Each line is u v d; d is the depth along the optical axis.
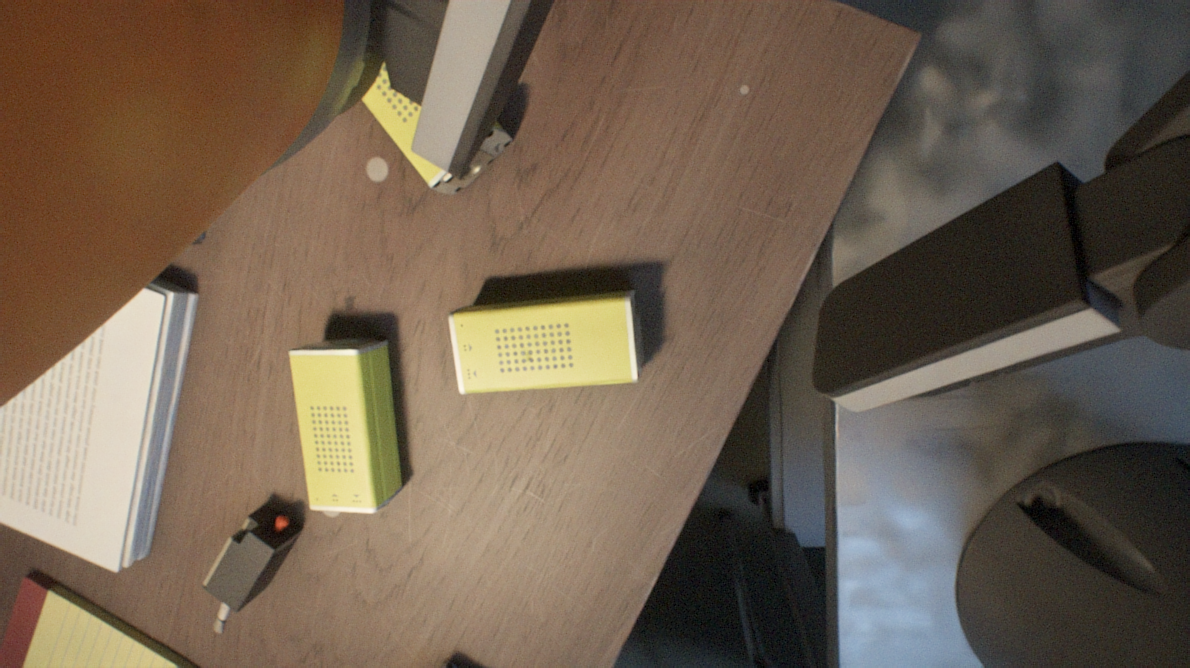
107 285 0.057
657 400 0.339
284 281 0.363
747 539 1.116
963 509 0.447
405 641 0.402
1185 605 0.322
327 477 0.343
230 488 0.401
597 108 0.313
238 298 0.370
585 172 0.320
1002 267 0.068
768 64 0.295
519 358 0.309
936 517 0.451
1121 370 0.410
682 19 0.297
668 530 0.354
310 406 0.335
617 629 0.374
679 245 0.320
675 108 0.306
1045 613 0.383
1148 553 0.351
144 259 0.062
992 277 0.069
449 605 0.391
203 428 0.395
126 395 0.370
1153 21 0.368
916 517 0.454
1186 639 0.313
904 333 0.078
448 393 0.360
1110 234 0.060
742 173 0.308
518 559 0.375
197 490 0.406
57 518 0.400
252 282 0.367
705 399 0.335
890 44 0.285
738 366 0.328
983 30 0.383
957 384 0.081
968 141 0.397
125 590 0.435
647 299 0.329
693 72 0.302
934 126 0.399
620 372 0.302
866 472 0.453
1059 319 0.061
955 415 0.434
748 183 0.308
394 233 0.345
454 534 0.379
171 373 0.381
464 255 0.341
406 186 0.338
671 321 0.329
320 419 0.336
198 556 0.417
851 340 0.087
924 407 0.437
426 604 0.393
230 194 0.081
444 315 0.350
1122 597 0.347
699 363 0.331
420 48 0.061
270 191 0.352
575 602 0.375
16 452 0.394
